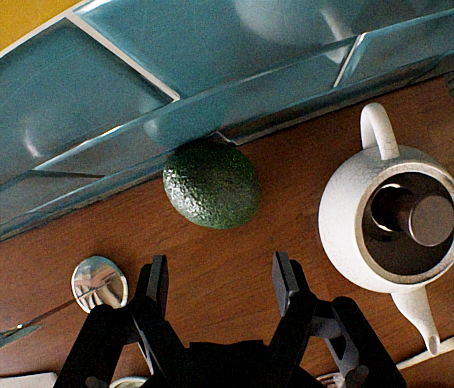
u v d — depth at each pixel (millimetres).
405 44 198
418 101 317
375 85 298
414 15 152
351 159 287
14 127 129
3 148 144
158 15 94
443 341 314
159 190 359
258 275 345
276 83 202
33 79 102
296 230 339
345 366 147
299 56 173
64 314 381
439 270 245
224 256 350
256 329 347
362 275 262
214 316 353
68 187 276
